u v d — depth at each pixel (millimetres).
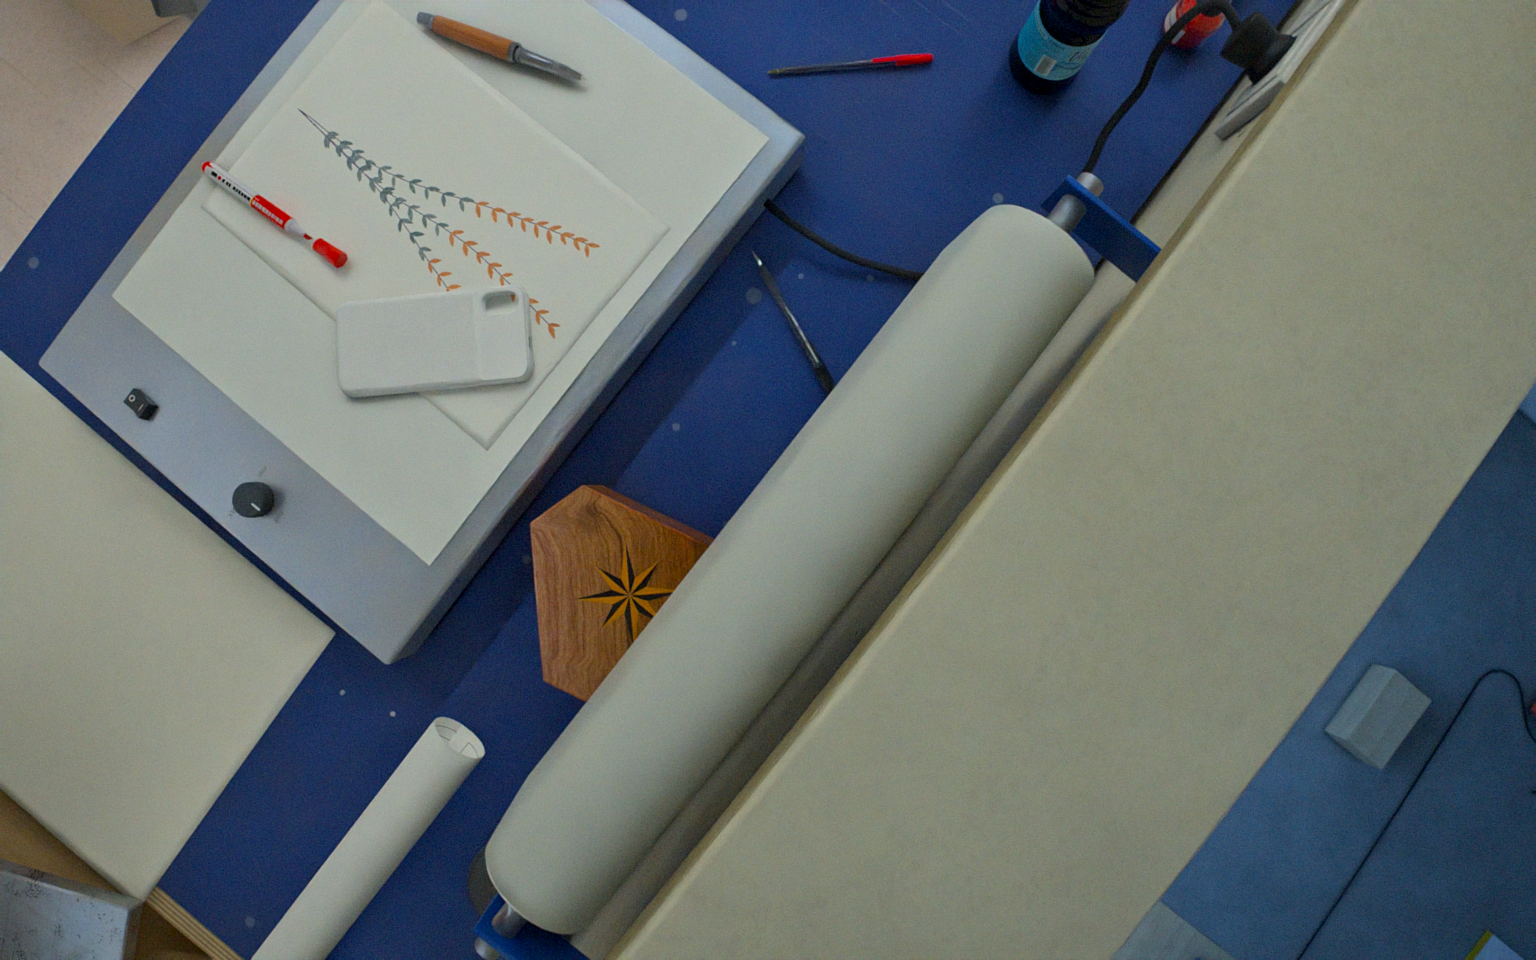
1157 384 394
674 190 610
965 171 667
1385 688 4504
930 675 391
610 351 609
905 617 392
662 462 663
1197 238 395
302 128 610
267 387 607
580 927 444
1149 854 390
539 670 660
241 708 659
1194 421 393
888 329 497
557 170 610
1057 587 392
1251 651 391
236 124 612
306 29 614
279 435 606
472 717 659
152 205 667
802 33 669
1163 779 390
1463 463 393
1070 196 465
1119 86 669
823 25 669
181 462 608
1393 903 4680
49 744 658
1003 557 392
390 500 606
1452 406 394
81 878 697
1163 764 390
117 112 1434
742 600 432
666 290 610
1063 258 434
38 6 1438
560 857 428
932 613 392
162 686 659
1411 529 392
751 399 664
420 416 607
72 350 609
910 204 667
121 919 637
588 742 442
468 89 611
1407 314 394
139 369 609
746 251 666
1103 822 390
